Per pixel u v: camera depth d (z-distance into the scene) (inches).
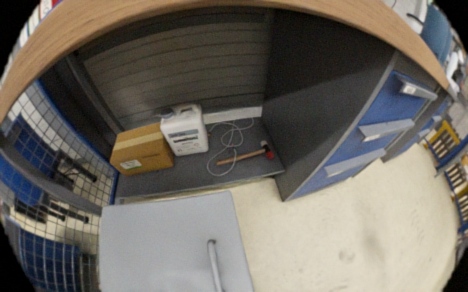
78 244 20.67
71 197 12.15
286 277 21.82
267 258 24.44
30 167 6.11
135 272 7.72
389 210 27.73
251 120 36.39
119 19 2.05
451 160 23.55
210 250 8.43
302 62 16.04
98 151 23.82
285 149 26.63
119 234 9.41
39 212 18.71
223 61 25.83
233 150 30.75
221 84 30.02
